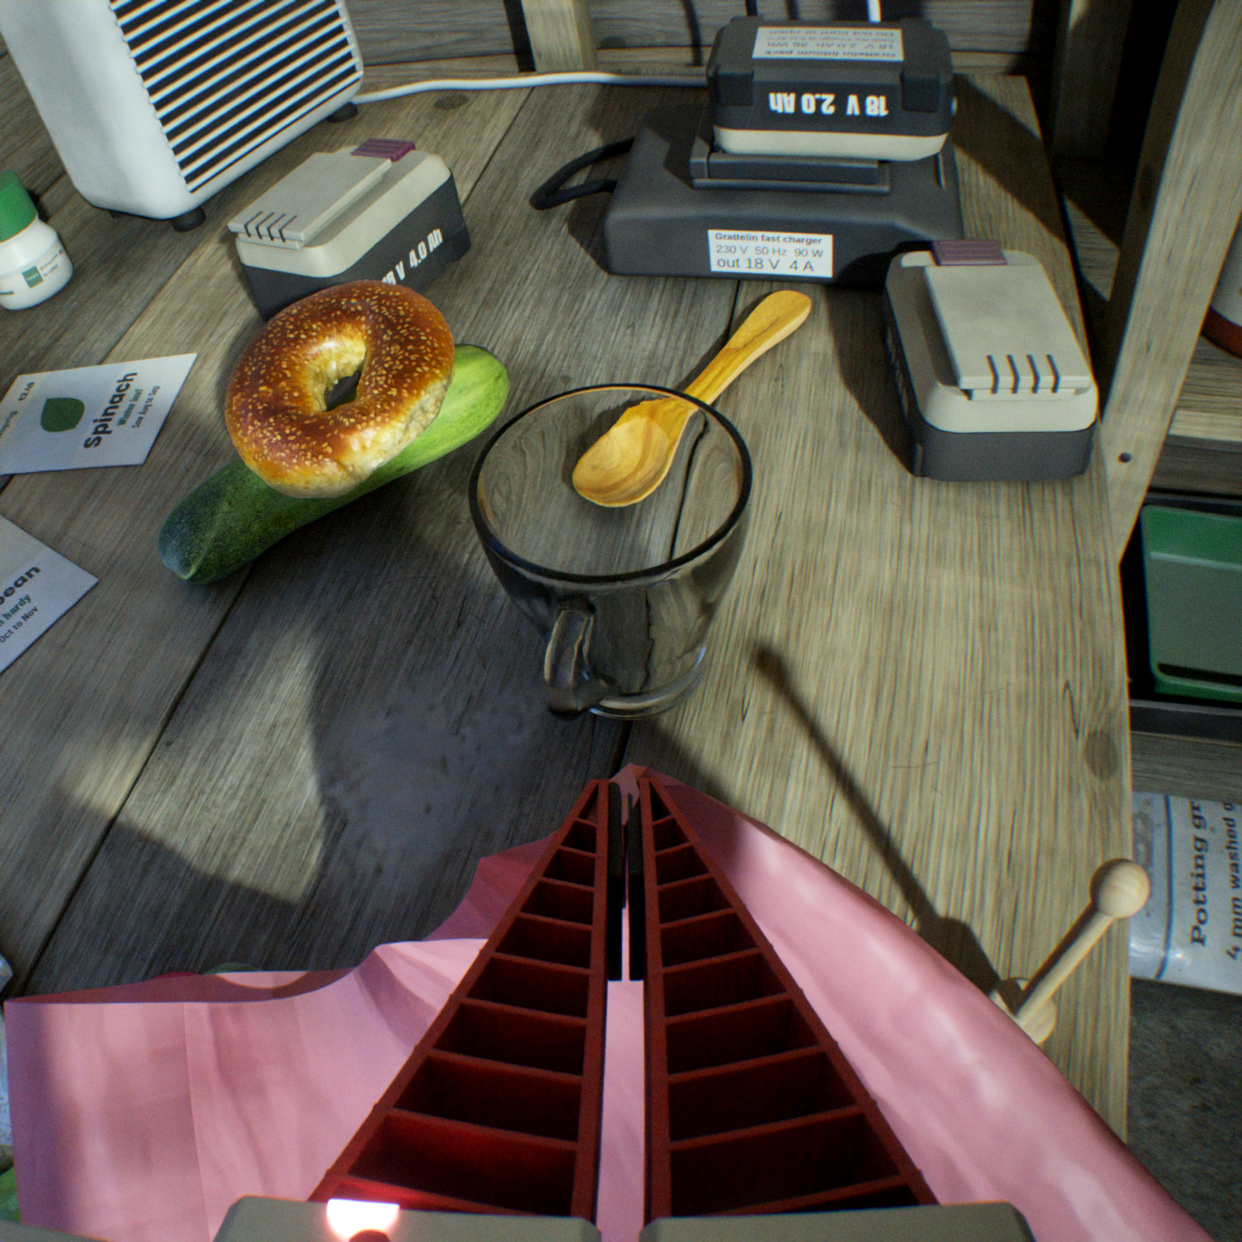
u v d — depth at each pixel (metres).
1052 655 0.322
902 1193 0.071
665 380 0.466
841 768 0.322
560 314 0.519
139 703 0.422
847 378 0.437
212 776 0.389
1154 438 0.459
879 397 0.424
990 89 0.575
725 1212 0.072
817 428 0.422
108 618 0.460
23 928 0.364
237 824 0.372
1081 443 0.349
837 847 0.305
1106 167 0.587
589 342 0.498
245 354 0.440
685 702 0.355
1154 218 0.378
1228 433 0.438
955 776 0.307
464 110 0.712
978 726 0.315
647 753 0.346
